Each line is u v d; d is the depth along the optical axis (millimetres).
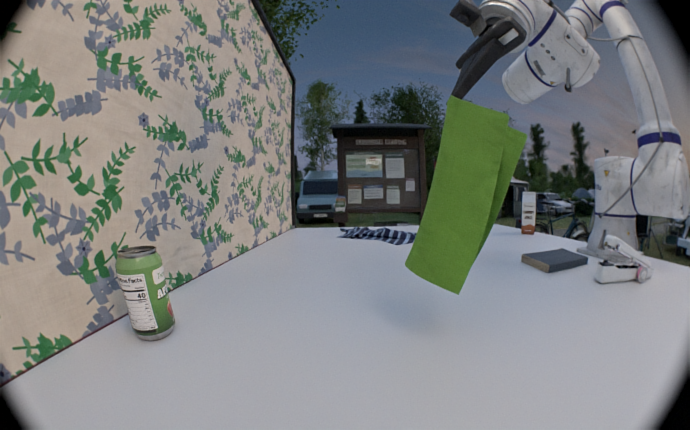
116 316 195
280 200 1095
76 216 148
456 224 210
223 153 552
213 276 443
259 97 771
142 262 180
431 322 260
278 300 346
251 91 692
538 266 377
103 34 117
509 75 340
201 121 435
